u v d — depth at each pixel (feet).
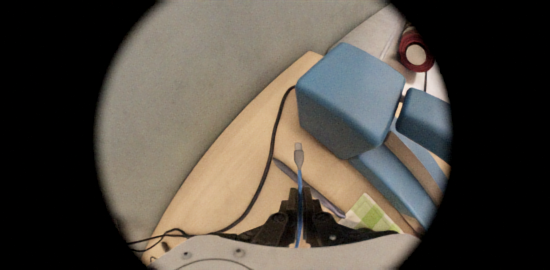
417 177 0.245
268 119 0.683
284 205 0.277
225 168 0.665
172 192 0.701
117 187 0.286
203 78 0.441
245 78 0.615
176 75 0.340
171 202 0.712
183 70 0.350
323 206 0.480
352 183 0.473
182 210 0.663
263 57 0.591
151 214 0.597
